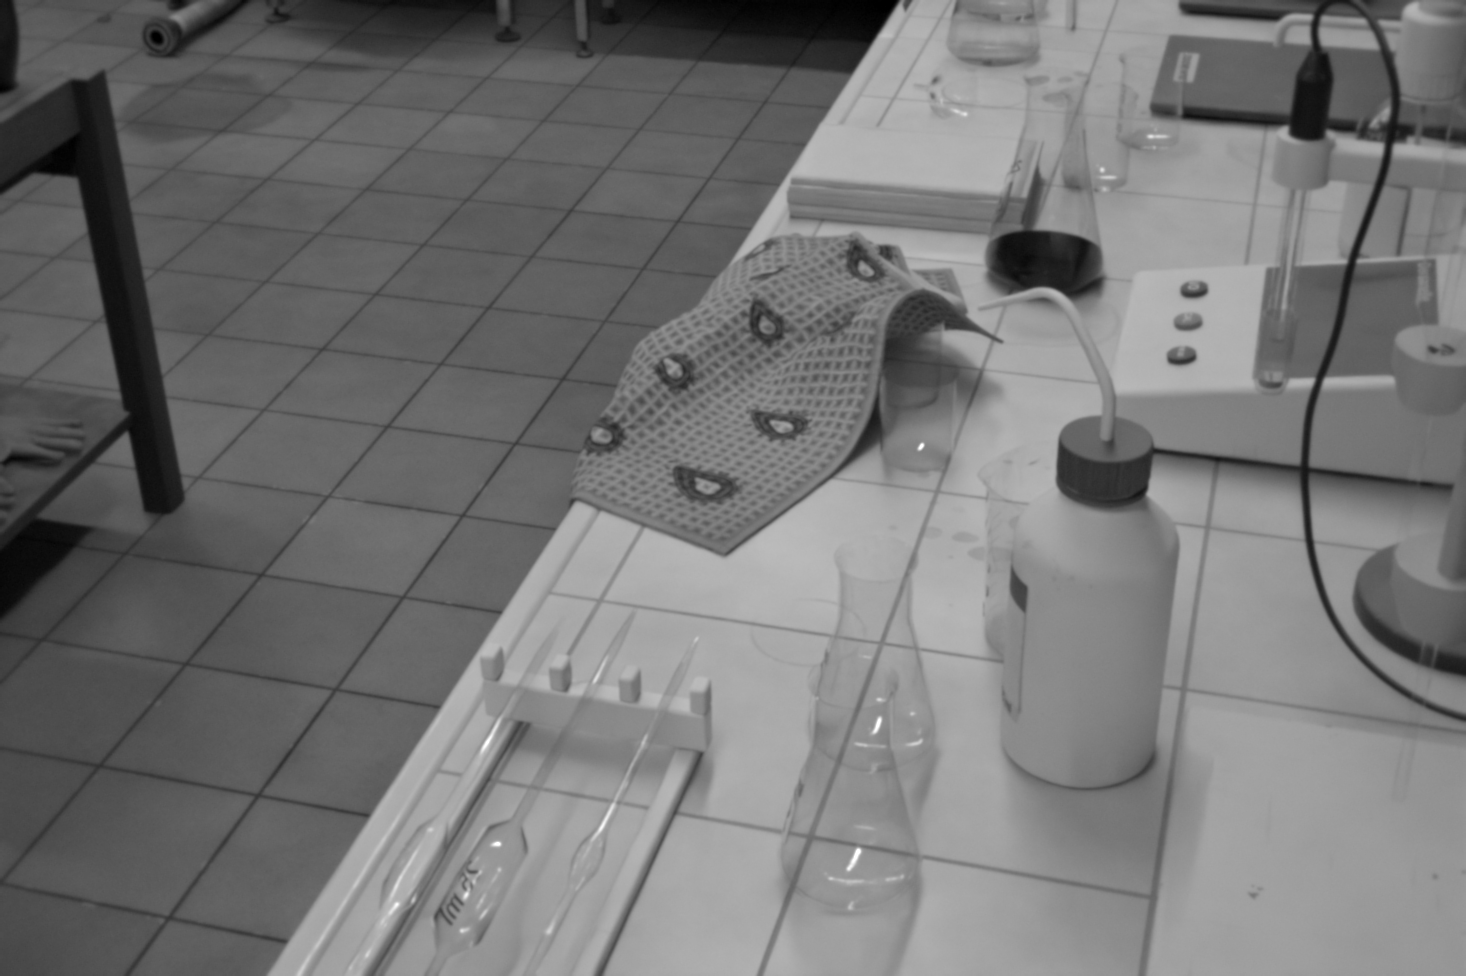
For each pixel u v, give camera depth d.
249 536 2.766
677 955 0.827
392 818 0.902
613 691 0.930
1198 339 1.180
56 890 2.170
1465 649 0.977
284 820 2.262
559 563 1.076
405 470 2.910
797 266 1.283
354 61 4.395
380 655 2.526
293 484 2.881
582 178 3.818
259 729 2.403
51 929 2.120
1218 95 1.612
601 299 3.375
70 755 2.366
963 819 0.896
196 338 3.277
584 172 3.843
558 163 3.883
